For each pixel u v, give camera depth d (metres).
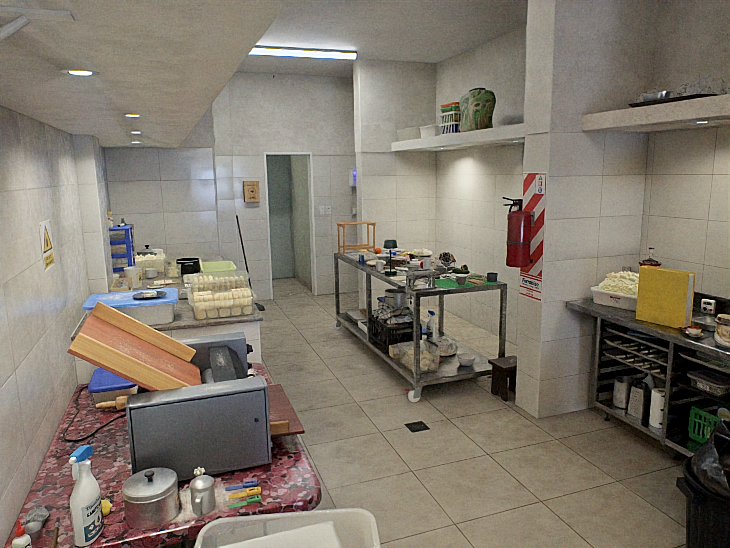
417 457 3.317
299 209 8.390
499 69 5.319
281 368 4.865
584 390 3.917
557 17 3.322
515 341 5.430
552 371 3.784
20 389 1.758
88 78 1.313
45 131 2.408
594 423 3.726
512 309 5.437
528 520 2.706
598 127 3.382
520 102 5.043
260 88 7.025
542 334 3.700
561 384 3.832
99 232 3.194
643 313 3.176
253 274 7.404
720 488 2.053
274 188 8.723
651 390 3.601
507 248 3.659
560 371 3.809
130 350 1.972
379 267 4.774
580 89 3.466
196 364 2.286
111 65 1.162
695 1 3.324
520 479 3.065
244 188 7.086
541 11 3.424
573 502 2.847
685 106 2.804
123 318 2.135
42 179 2.282
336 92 7.376
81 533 1.460
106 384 2.374
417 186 6.731
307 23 4.724
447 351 4.608
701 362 2.934
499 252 5.580
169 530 1.536
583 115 3.496
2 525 1.502
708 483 2.101
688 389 3.029
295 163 8.412
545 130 3.474
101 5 0.752
